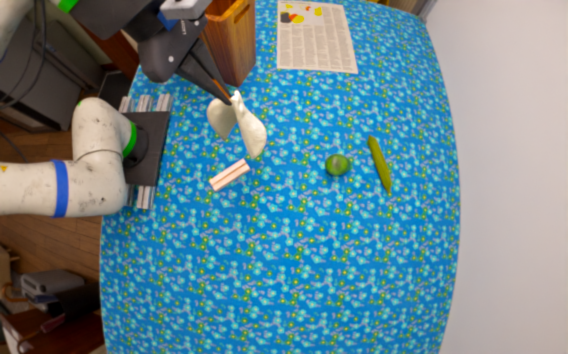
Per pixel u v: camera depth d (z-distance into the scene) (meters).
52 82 1.142
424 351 0.585
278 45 0.774
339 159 0.620
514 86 0.385
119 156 0.479
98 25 0.125
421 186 0.686
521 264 0.349
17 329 0.530
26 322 0.657
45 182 0.280
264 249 0.657
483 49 0.485
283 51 0.768
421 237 0.659
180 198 0.681
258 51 0.769
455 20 0.592
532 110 0.329
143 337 0.601
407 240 0.658
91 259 1.310
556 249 0.234
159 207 0.676
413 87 0.750
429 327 0.603
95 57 1.358
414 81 0.755
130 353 0.585
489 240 0.503
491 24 0.405
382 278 0.639
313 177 0.691
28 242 1.309
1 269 0.964
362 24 0.802
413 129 0.720
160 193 0.683
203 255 0.653
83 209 0.365
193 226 0.667
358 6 0.824
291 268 0.648
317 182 0.689
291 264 0.650
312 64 0.758
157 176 0.692
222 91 0.307
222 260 0.651
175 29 0.191
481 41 0.483
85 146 0.401
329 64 0.759
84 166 0.373
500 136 0.477
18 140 1.488
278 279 0.642
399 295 0.628
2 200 0.192
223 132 0.453
